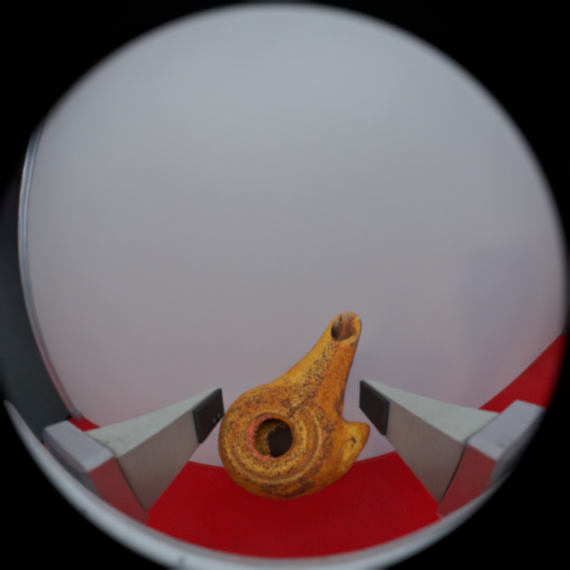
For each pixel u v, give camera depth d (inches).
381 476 7.54
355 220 6.50
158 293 7.58
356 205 6.37
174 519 4.90
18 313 22.58
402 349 7.47
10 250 18.34
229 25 3.36
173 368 8.39
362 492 6.81
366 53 3.86
